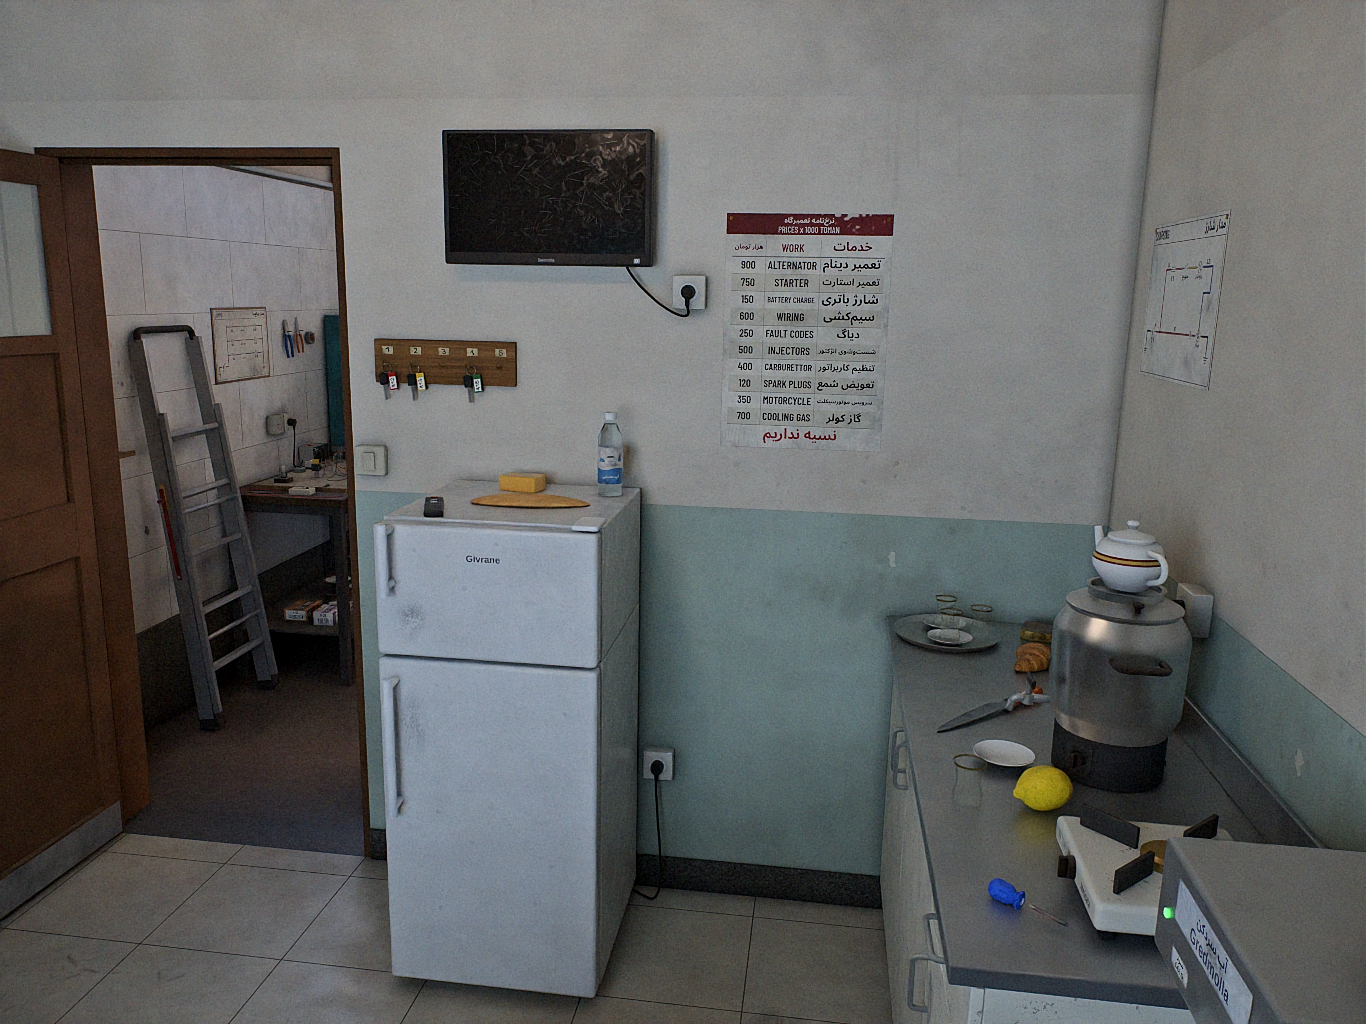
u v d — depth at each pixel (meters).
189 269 4.179
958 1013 1.428
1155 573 1.757
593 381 2.785
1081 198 2.521
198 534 4.326
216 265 4.362
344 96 2.726
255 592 4.385
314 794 3.572
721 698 2.914
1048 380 2.617
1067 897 1.482
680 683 2.922
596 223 2.601
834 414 2.710
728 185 2.633
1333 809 1.464
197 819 3.390
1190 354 2.123
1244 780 1.738
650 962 2.710
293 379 5.041
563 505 2.510
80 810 3.113
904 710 2.144
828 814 2.938
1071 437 2.637
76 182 3.012
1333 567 1.499
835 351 2.677
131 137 2.831
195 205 4.198
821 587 2.808
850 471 2.735
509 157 2.599
